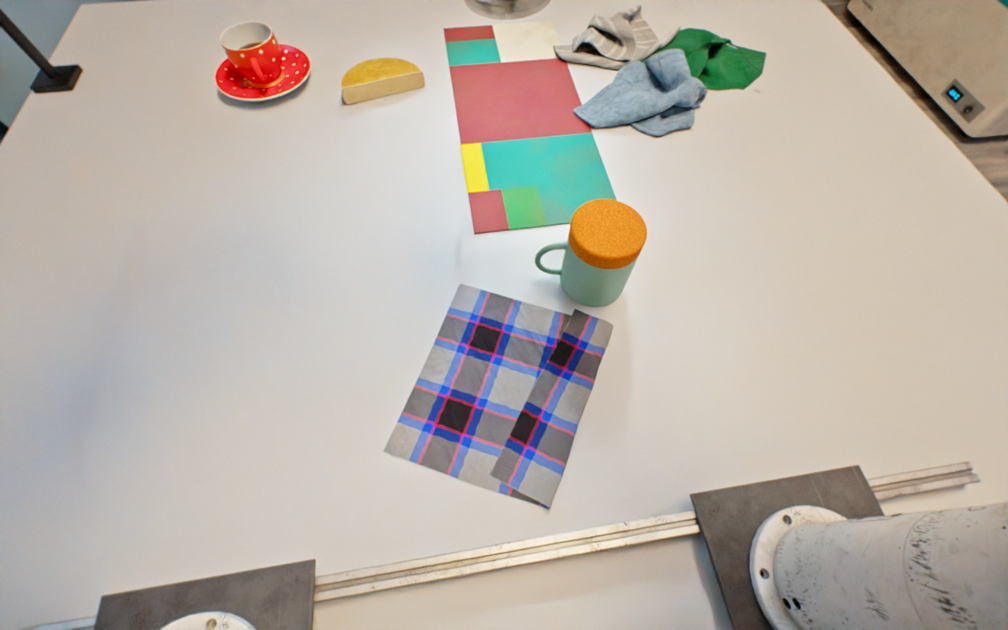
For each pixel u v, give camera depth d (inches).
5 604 15.61
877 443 18.91
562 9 35.15
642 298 22.22
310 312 21.50
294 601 14.94
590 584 16.22
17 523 16.85
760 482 17.06
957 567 9.26
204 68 30.65
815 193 25.94
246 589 15.08
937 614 9.50
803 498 16.81
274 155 26.66
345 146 27.15
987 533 9.05
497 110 28.87
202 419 18.89
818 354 20.89
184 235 23.63
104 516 17.02
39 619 15.42
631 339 21.10
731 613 15.00
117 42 31.95
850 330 21.55
